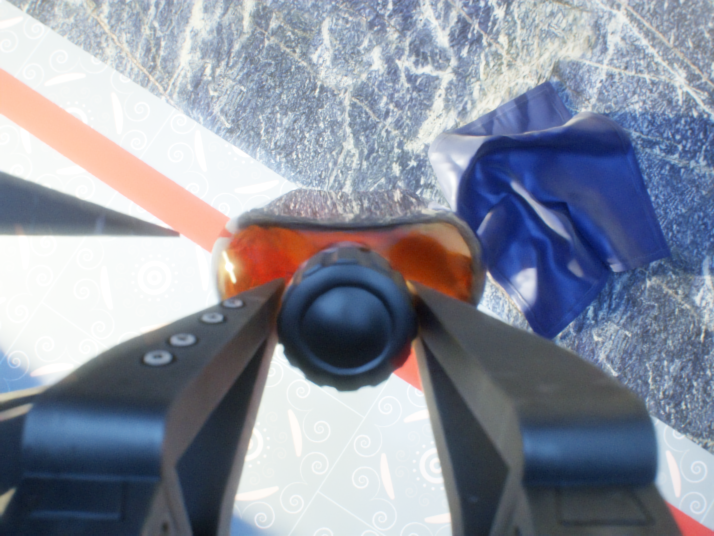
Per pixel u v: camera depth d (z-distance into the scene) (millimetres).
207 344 93
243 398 116
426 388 125
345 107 415
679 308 400
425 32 421
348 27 421
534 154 408
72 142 414
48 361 399
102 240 407
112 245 407
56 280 404
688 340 398
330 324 116
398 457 392
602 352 397
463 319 110
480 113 414
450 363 104
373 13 422
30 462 69
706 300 400
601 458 70
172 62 419
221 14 422
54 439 69
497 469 106
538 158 409
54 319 402
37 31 423
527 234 404
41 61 421
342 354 118
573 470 71
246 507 388
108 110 417
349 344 117
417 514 388
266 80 417
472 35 420
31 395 145
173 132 415
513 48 419
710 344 397
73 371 79
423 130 413
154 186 411
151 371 81
